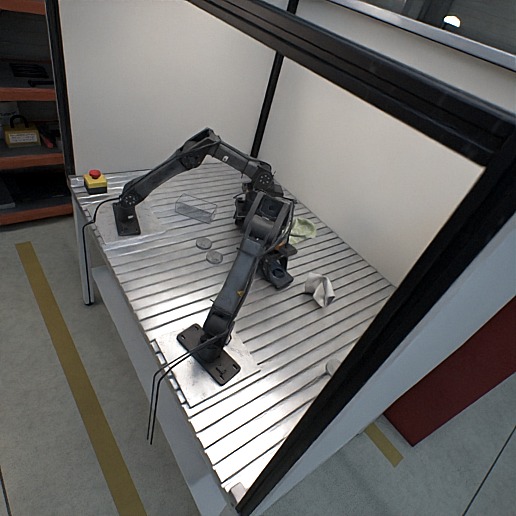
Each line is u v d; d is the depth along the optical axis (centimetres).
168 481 135.3
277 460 51.5
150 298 104.5
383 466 160.0
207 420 82.1
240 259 86.7
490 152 21.1
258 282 120.9
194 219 138.7
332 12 132.6
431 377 152.2
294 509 138.7
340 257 143.7
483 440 182.8
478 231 22.6
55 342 165.7
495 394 208.1
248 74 155.9
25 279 187.7
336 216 153.7
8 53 194.4
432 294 26.2
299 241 144.0
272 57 157.3
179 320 101.1
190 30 129.7
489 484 165.9
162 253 120.1
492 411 198.2
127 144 144.5
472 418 191.4
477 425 188.8
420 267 26.4
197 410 83.2
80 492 126.3
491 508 157.8
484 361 132.8
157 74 133.2
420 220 123.3
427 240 122.9
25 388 147.5
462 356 139.0
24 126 194.5
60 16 105.8
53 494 124.0
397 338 29.6
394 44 116.8
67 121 123.0
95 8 109.4
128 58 123.9
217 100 155.4
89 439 139.4
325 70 29.3
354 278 135.6
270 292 118.7
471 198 22.5
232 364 92.4
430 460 167.6
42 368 155.4
